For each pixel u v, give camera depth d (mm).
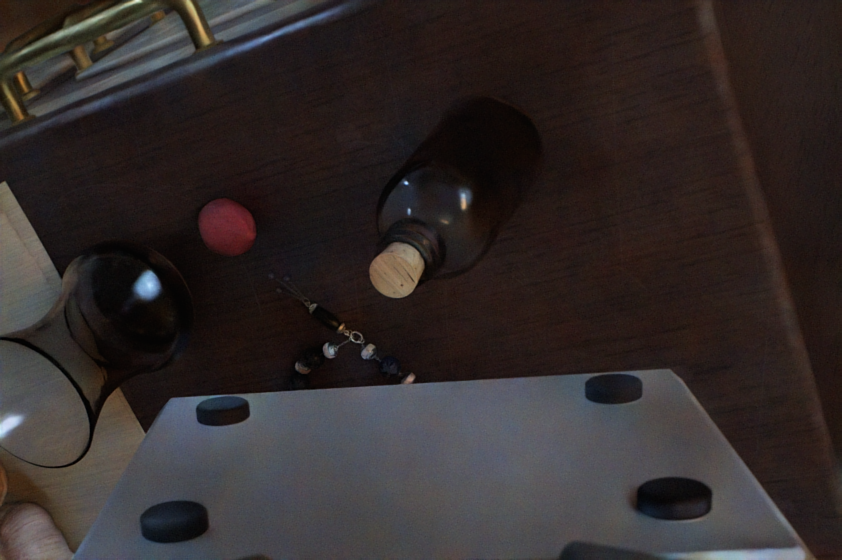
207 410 139
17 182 557
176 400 150
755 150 418
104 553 108
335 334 530
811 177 538
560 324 480
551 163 443
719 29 397
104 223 549
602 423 128
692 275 445
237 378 570
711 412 475
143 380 597
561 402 136
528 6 414
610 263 456
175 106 497
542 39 418
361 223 492
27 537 659
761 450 475
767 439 471
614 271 457
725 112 407
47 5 1482
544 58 422
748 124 414
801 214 516
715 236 433
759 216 423
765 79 489
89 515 672
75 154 533
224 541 108
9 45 824
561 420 130
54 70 879
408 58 443
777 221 432
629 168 432
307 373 550
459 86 441
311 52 457
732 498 107
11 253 580
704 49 398
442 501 112
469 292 489
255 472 123
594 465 117
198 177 513
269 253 520
